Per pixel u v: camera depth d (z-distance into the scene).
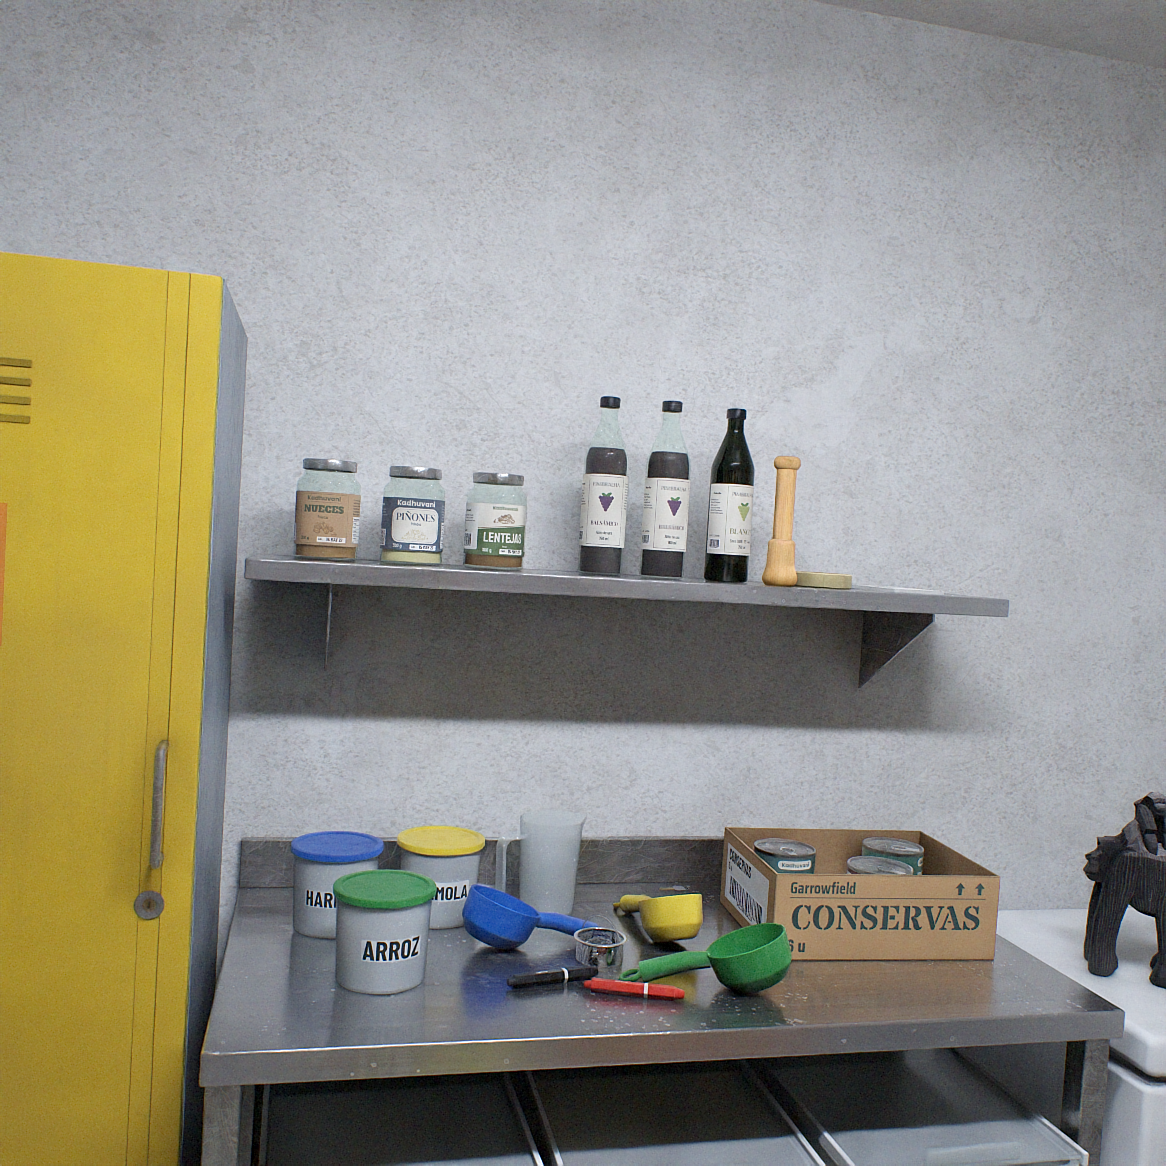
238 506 1.750
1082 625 2.150
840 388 2.006
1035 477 2.109
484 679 1.880
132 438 1.311
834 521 2.016
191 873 1.352
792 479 1.769
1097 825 2.181
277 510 1.787
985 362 2.072
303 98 1.764
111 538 1.311
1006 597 2.108
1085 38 2.030
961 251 2.048
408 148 1.806
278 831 1.813
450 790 1.876
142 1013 1.347
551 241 1.869
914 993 1.517
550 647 1.904
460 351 1.843
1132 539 2.166
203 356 1.325
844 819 2.052
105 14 1.691
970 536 2.083
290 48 1.756
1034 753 2.139
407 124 1.804
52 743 1.308
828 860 1.888
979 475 2.081
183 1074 1.373
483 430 1.858
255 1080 1.235
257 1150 1.832
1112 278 2.126
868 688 2.049
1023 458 2.101
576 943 1.628
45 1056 1.324
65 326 1.288
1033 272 2.085
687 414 1.940
